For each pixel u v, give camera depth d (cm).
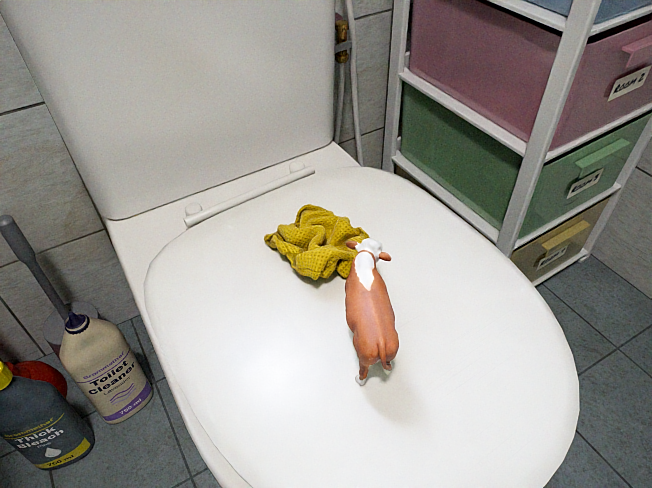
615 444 84.9
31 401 72.0
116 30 52.3
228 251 56.8
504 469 39.8
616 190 98.4
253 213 61.3
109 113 57.4
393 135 103.0
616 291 107.6
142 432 88.2
